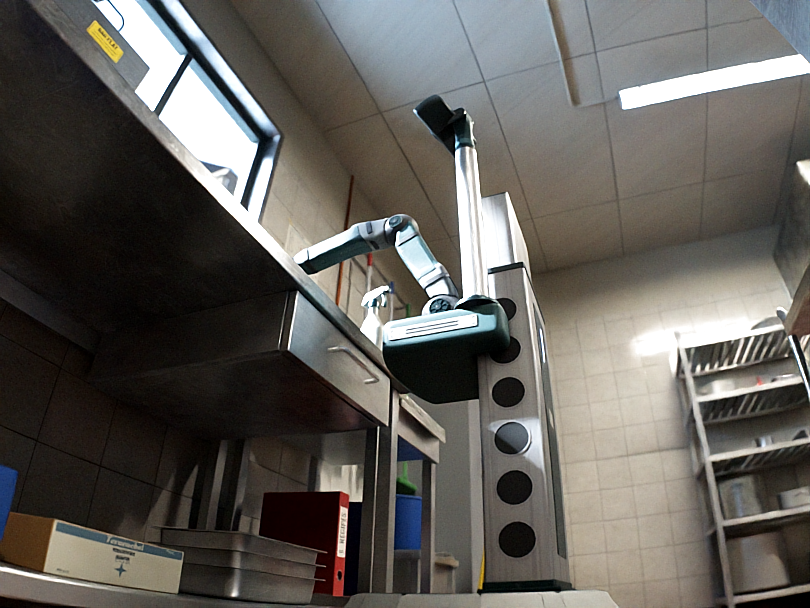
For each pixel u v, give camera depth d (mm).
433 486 1881
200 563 897
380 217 3613
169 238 925
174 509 1436
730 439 2850
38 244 945
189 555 931
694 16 2184
